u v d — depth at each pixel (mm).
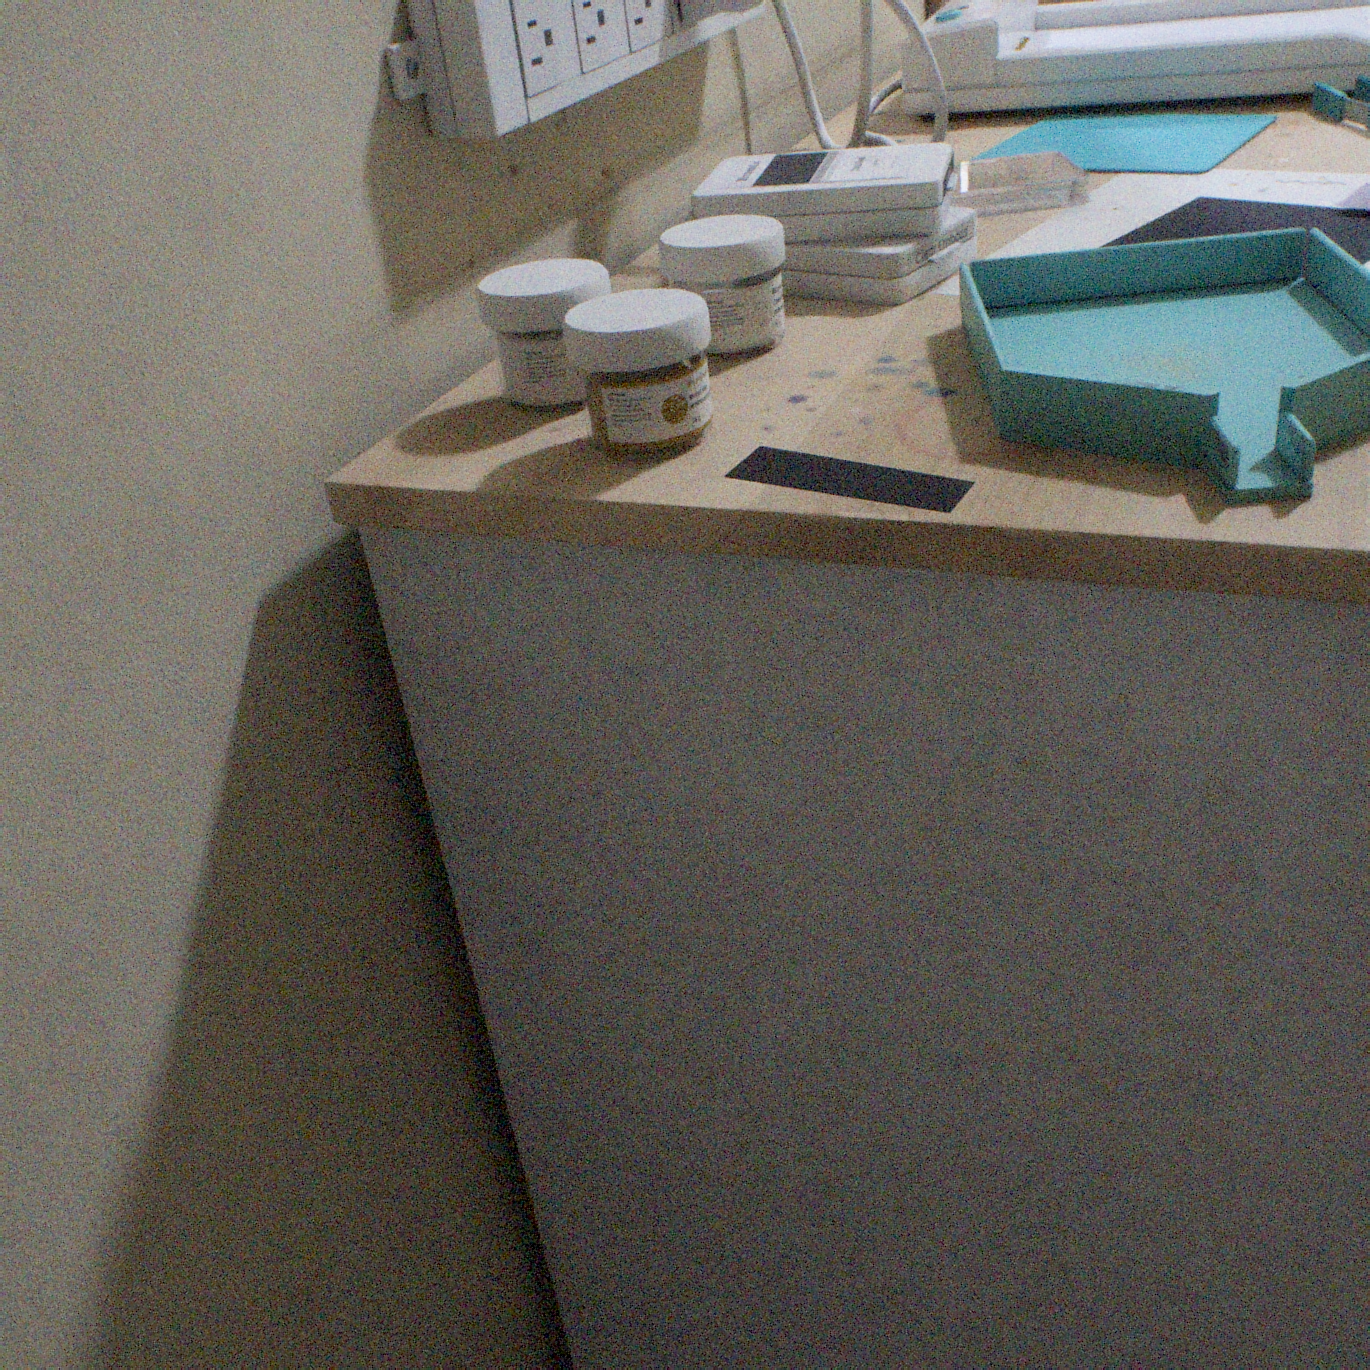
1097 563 376
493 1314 675
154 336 410
